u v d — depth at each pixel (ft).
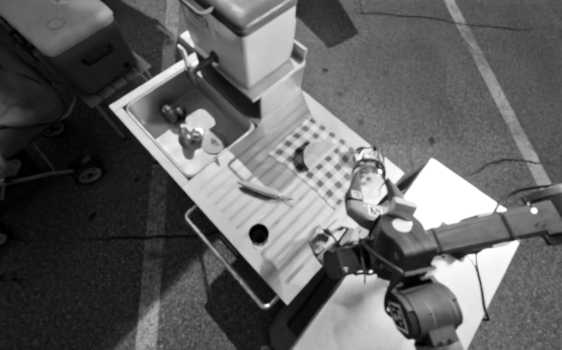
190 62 3.422
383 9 8.219
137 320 4.696
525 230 1.329
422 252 1.072
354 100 6.799
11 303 4.713
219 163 2.885
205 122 3.548
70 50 4.106
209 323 4.726
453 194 2.770
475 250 2.196
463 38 7.870
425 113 6.737
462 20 8.180
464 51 7.660
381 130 6.479
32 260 5.001
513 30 8.104
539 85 7.275
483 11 8.390
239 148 2.968
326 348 2.185
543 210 1.317
